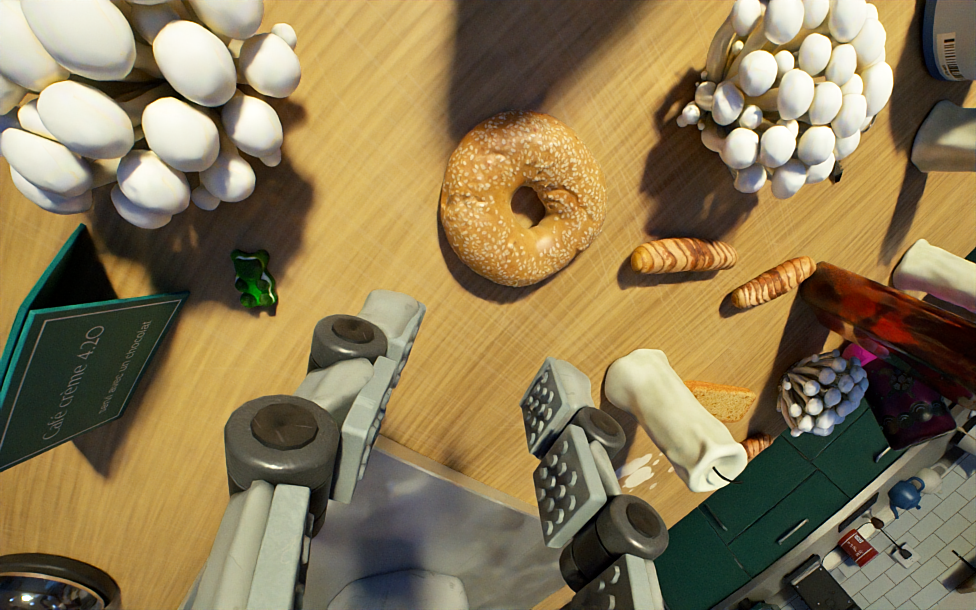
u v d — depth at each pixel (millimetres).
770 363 354
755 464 1502
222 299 151
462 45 127
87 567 197
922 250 313
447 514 286
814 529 1237
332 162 137
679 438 218
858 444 1258
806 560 1404
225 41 82
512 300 216
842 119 129
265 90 84
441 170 157
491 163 142
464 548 324
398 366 67
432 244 178
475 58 132
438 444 263
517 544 351
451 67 131
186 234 129
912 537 1398
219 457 198
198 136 74
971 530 1261
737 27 118
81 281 120
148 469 182
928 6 167
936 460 1432
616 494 66
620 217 206
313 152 132
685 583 1459
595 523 63
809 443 1387
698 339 294
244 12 66
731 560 1386
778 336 332
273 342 174
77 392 117
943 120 219
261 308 161
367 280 176
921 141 234
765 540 1337
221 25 66
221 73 69
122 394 146
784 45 134
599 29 139
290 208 141
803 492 1322
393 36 117
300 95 118
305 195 141
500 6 123
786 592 1642
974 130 205
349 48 115
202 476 201
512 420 275
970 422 1194
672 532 1606
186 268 136
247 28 69
